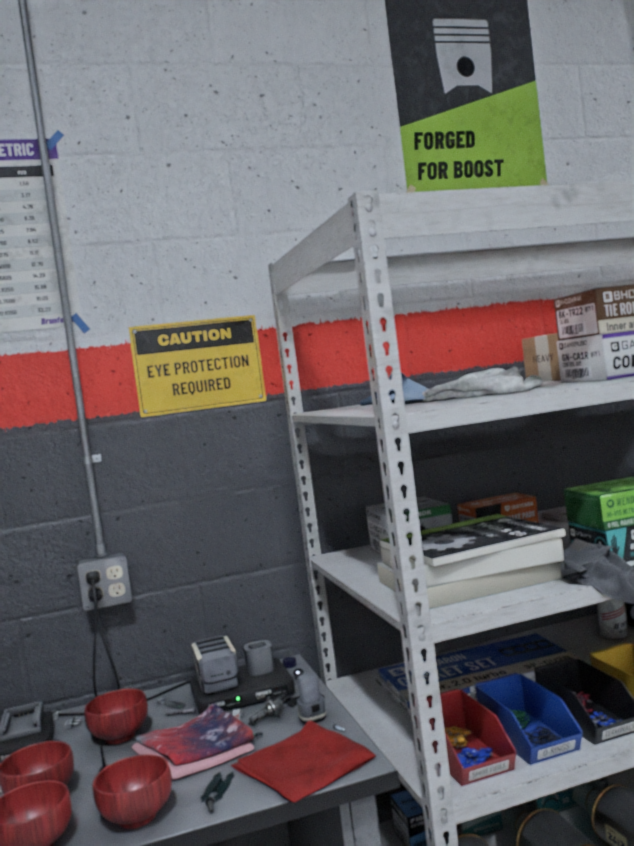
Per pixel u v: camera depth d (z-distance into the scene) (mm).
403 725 1511
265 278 1805
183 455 1752
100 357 1695
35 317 1652
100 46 1689
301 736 1349
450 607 1270
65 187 1670
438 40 1930
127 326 1712
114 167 1700
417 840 1687
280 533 1822
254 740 1375
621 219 1295
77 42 1674
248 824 1141
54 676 1674
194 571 1762
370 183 1880
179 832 1114
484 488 1983
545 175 2026
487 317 1980
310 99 1833
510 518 1492
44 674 1668
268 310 1808
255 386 1798
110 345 1702
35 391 1656
